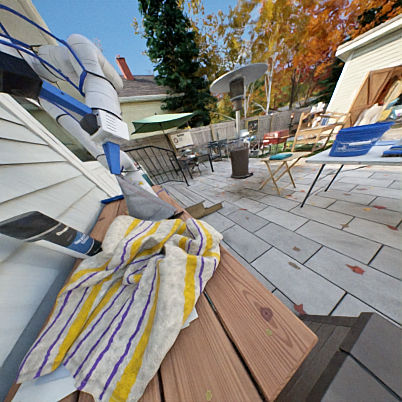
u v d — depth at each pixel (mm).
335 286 681
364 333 242
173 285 174
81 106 242
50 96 213
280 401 262
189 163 3865
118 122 280
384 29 2917
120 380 128
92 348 158
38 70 346
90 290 219
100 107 257
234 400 113
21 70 170
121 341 153
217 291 196
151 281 198
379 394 189
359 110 3787
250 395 114
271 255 919
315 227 1066
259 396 114
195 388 123
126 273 216
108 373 133
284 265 836
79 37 233
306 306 632
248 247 1024
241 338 146
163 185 3379
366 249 820
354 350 227
